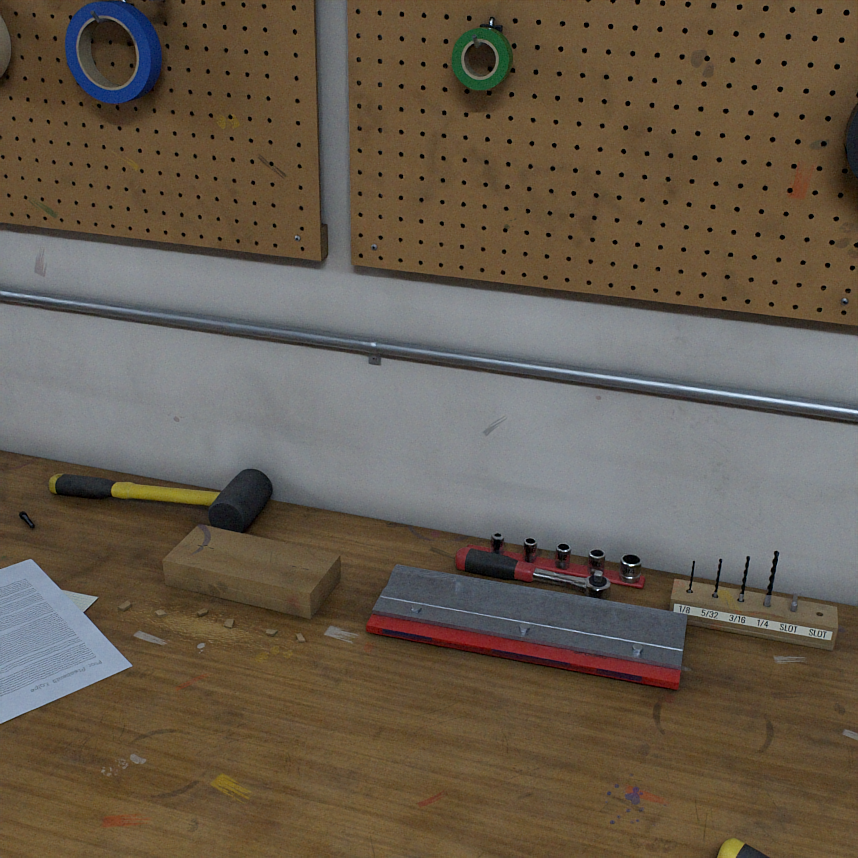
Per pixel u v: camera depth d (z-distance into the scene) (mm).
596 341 1354
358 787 1110
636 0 1177
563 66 1202
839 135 1149
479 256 1324
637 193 1237
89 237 1509
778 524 1385
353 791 1105
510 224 1296
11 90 1418
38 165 1453
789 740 1180
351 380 1481
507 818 1077
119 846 1039
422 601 1349
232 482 1532
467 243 1322
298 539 1508
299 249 1392
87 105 1394
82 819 1067
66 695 1223
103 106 1388
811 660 1299
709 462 1378
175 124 1369
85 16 1293
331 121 1335
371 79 1272
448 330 1407
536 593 1363
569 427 1415
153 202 1426
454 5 1209
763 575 1422
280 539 1508
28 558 1457
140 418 1615
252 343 1503
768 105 1158
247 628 1334
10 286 1584
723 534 1414
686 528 1426
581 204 1261
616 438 1402
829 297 1223
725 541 1418
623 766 1142
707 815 1085
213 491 1617
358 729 1183
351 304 1433
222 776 1120
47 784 1106
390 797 1099
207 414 1576
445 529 1539
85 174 1438
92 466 1682
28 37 1379
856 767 1146
